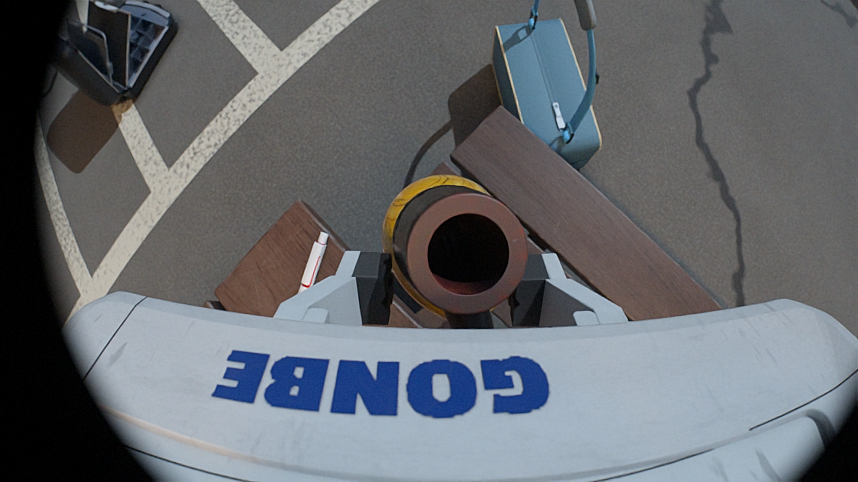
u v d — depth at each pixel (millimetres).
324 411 61
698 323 85
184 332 73
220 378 64
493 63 1190
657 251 663
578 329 86
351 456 54
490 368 74
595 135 967
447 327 660
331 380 68
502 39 1032
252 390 62
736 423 57
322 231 375
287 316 95
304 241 372
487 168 696
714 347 76
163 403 54
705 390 66
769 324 81
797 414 55
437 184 166
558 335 84
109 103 1060
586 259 659
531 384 70
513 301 127
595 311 103
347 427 59
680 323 86
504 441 59
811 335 74
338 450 54
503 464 54
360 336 81
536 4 947
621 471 54
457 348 79
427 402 66
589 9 647
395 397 66
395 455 55
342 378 69
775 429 55
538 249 662
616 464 53
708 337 80
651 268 655
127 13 1011
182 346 69
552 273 122
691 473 51
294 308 98
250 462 50
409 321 355
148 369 60
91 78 935
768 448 52
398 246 116
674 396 65
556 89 996
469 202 107
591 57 697
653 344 79
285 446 53
